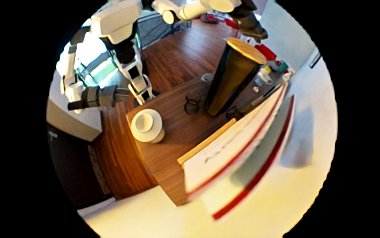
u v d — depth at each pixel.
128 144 1.134
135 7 0.106
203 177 0.055
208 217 0.146
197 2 0.105
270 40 0.925
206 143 0.270
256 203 0.105
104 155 1.001
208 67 1.804
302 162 0.077
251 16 0.092
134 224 0.159
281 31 0.490
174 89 0.427
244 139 0.068
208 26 3.610
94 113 0.975
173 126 0.366
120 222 0.155
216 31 3.220
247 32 0.183
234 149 0.066
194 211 0.200
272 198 0.084
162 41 2.228
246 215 0.091
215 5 0.088
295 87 0.448
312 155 0.055
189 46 2.131
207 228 0.105
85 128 0.713
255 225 0.052
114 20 0.102
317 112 0.083
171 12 0.172
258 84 0.513
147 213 0.267
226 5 0.076
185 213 0.205
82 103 0.152
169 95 0.414
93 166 0.746
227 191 0.056
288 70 1.001
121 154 1.066
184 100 0.410
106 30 0.119
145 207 0.353
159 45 2.101
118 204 0.527
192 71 1.707
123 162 1.031
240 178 0.061
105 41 0.180
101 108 1.267
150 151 0.324
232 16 0.123
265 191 0.117
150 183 0.988
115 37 0.203
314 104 0.110
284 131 0.059
